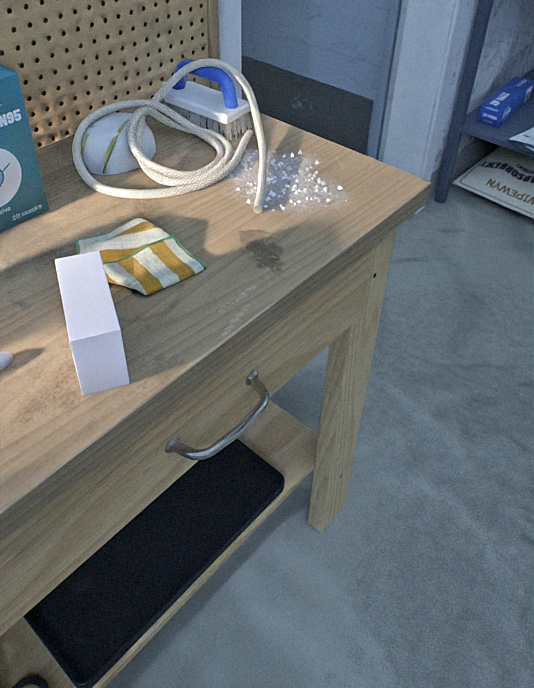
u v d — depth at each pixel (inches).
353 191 34.33
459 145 93.19
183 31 43.38
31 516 21.43
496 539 53.77
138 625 40.75
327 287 32.02
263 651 47.34
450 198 94.03
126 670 46.47
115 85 41.12
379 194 34.07
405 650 47.28
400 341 71.69
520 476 58.36
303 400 65.40
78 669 38.84
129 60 41.08
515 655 46.94
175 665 46.68
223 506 47.05
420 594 50.37
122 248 29.85
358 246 31.47
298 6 96.82
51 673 38.83
